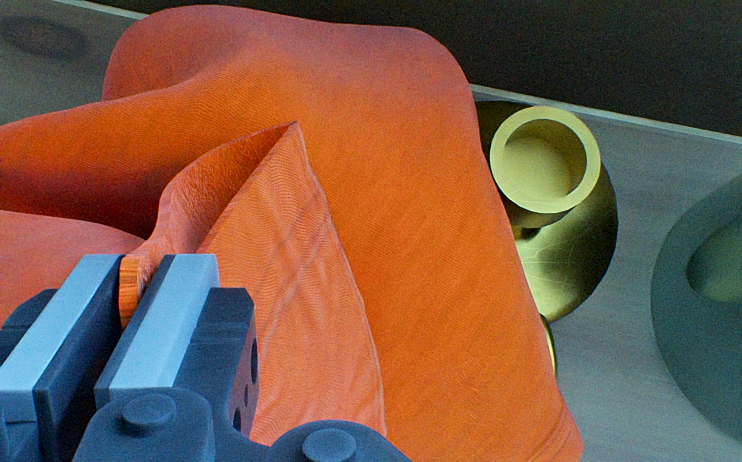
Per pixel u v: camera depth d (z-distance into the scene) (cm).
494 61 38.8
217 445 9.0
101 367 11.1
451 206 22.0
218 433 9.2
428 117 22.9
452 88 24.5
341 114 21.0
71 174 20.5
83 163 20.3
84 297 11.2
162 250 12.9
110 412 8.7
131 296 11.4
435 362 22.4
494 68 39.5
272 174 16.9
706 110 39.6
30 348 10.1
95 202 22.0
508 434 24.0
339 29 26.2
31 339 10.2
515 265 23.2
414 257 21.6
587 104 41.3
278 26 24.3
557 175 25.6
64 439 9.8
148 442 8.3
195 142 19.8
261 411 15.4
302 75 20.9
